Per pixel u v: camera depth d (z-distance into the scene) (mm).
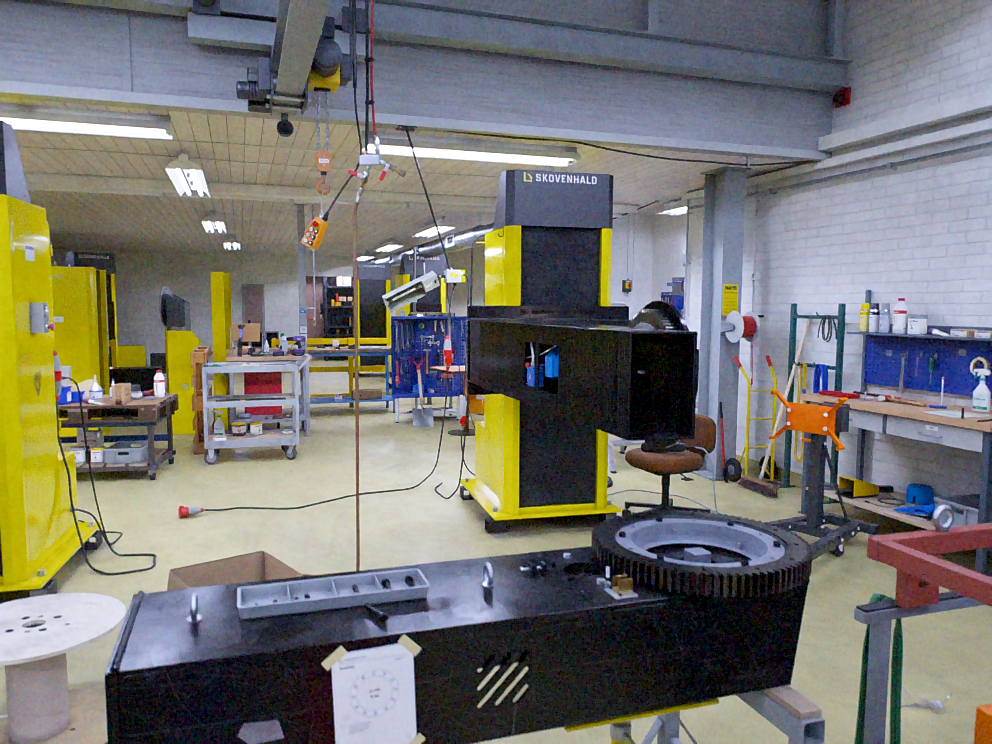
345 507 5566
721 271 6373
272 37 4306
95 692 2873
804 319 6178
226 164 6297
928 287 5057
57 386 4197
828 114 5818
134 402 6376
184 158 5664
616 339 2716
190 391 8599
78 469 6248
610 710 1645
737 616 1729
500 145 5354
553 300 4892
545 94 5082
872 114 5465
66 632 2524
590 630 1610
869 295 5495
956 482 4895
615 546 1833
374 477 6536
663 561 1727
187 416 8620
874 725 2167
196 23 4176
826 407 4441
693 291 7680
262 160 6112
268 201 8559
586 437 5031
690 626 1691
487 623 1533
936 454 5031
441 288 12707
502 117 5002
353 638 1453
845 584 4078
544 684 1587
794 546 1840
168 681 1347
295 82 3747
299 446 7938
